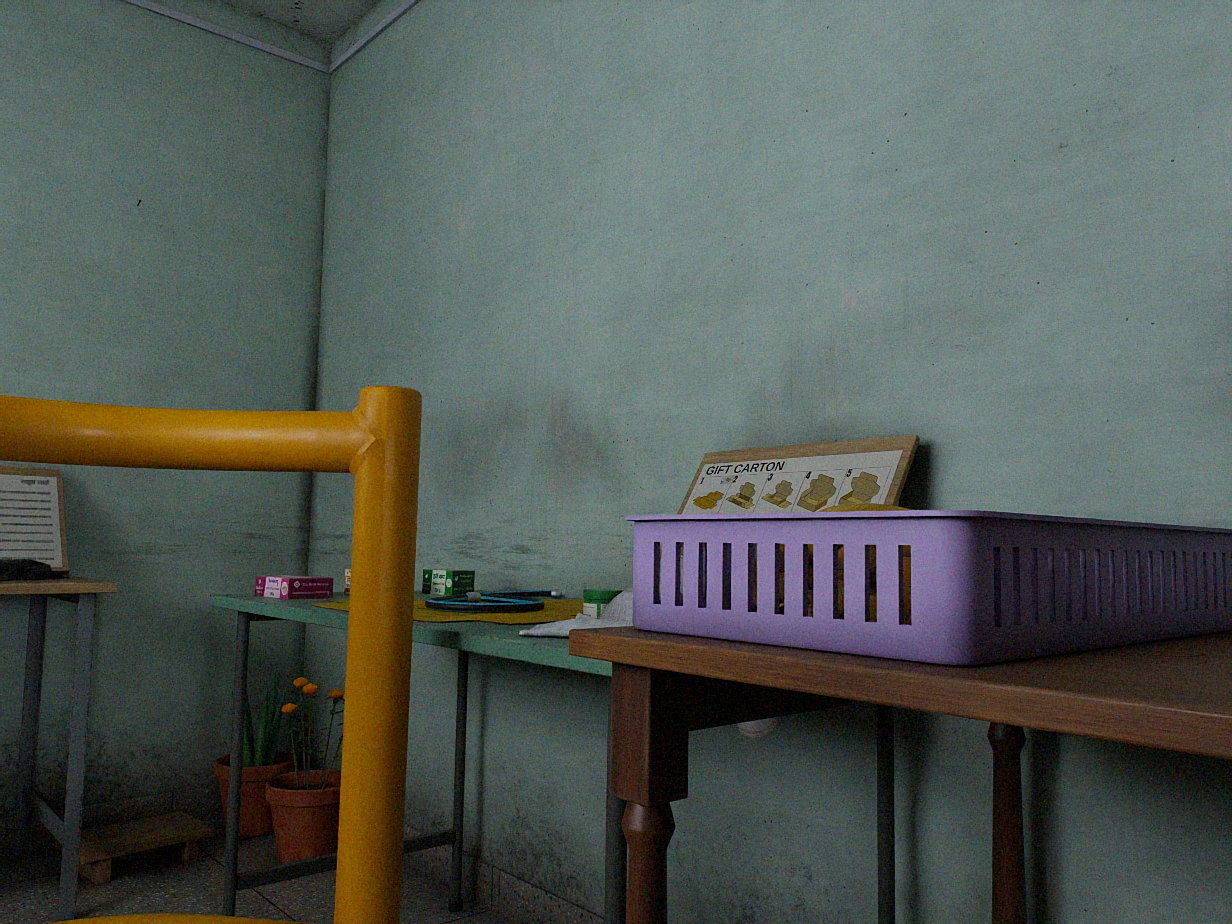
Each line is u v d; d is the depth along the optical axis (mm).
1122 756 1256
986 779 1393
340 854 1154
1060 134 1378
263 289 3185
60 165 2805
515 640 1165
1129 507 1271
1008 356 1413
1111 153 1321
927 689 602
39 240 2758
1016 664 665
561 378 2236
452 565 2541
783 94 1780
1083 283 1338
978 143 1475
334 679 3025
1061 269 1363
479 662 2412
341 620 1522
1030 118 1414
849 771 1568
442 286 2686
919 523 663
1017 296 1409
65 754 2732
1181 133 1255
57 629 2735
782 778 1670
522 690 2267
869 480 1473
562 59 2323
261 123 3211
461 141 2663
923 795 1466
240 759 1956
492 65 2568
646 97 2077
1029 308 1394
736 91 1873
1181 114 1256
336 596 2009
